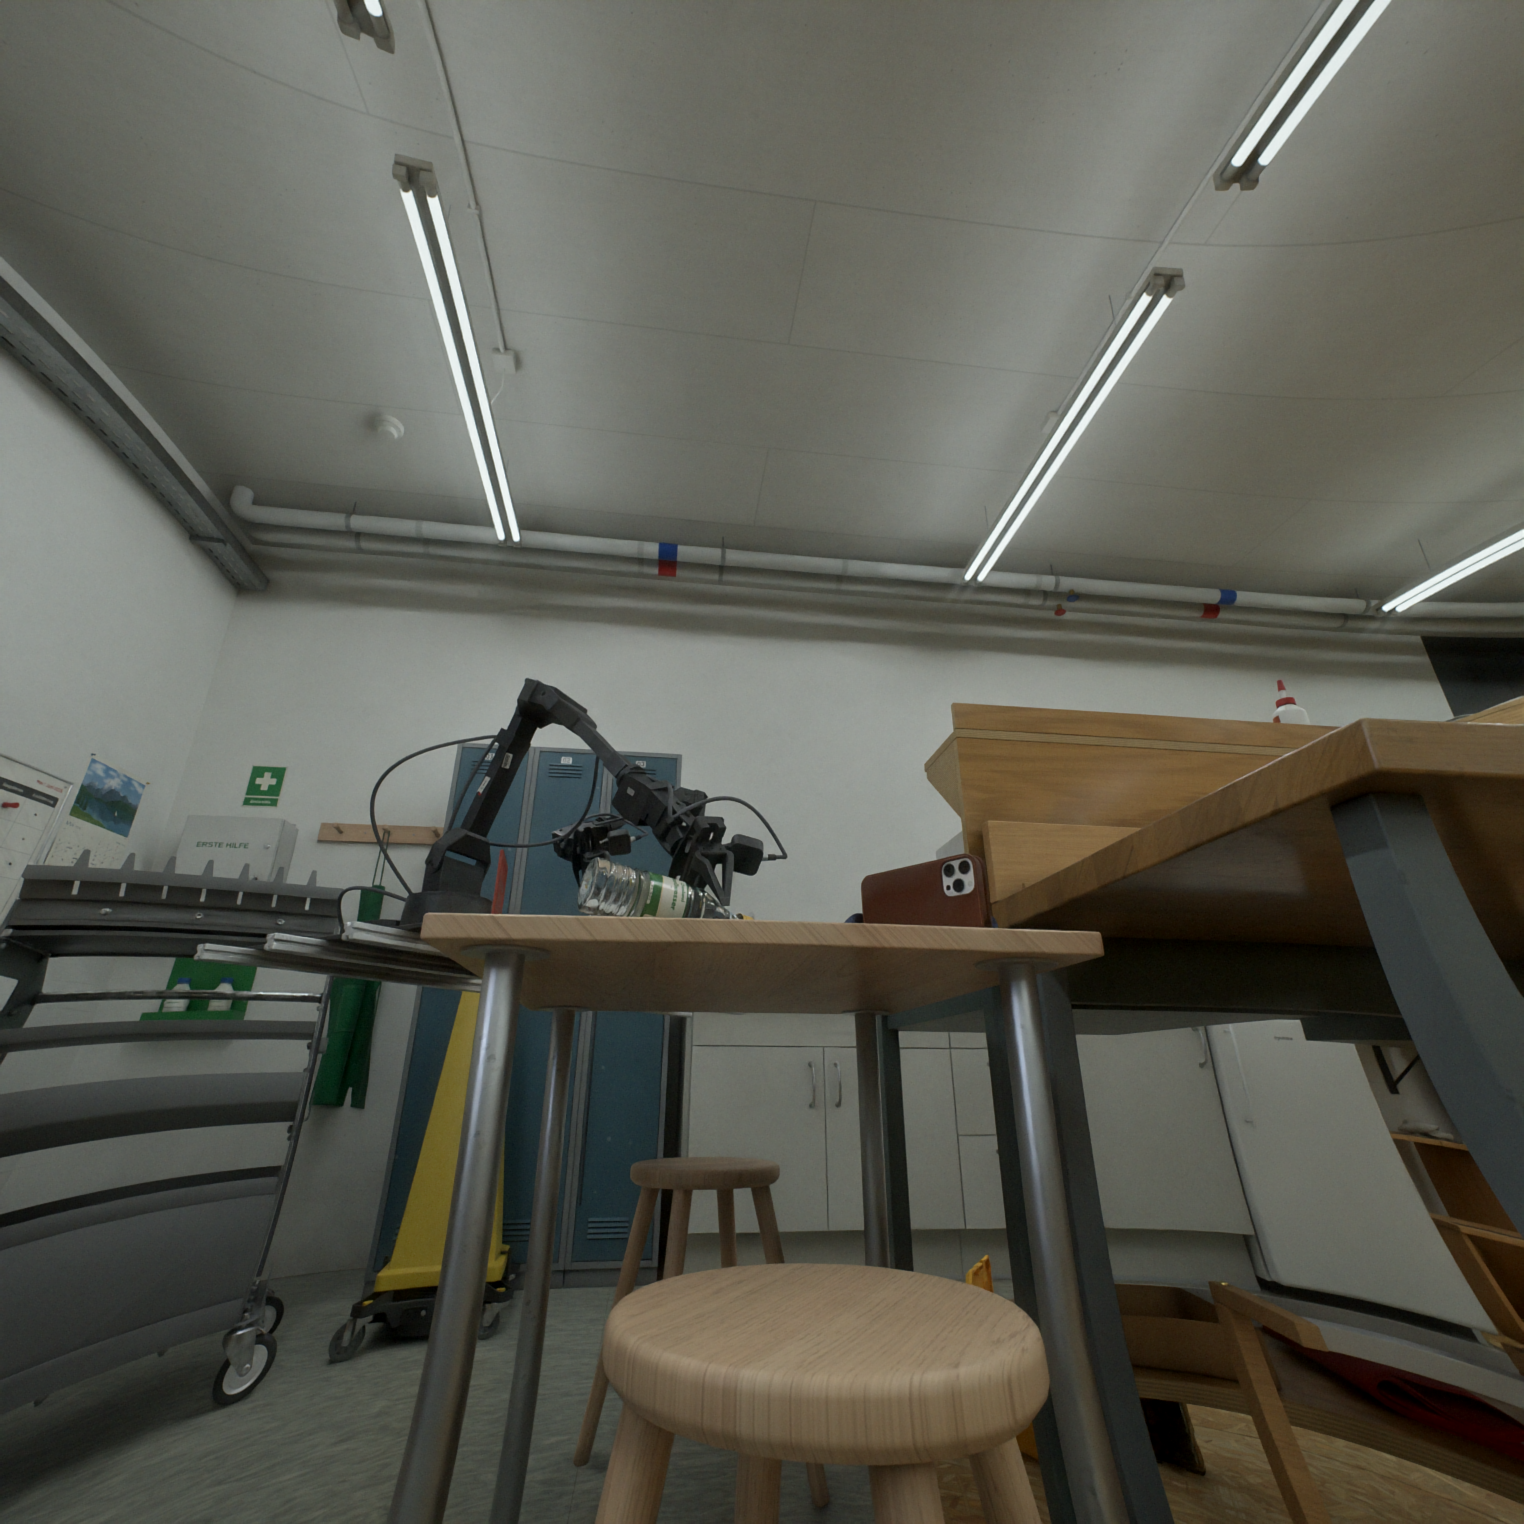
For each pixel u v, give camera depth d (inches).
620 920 30.71
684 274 103.12
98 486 117.12
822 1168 105.84
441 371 117.41
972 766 53.08
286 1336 88.55
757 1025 111.57
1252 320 109.84
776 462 133.65
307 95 88.35
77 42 89.64
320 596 153.14
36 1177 115.52
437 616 154.76
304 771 139.97
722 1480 54.27
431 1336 27.09
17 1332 71.53
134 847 126.61
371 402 122.87
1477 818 26.98
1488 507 146.98
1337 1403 44.55
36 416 109.17
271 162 93.84
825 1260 104.12
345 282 105.09
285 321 110.64
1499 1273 132.35
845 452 131.52
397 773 141.95
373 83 86.65
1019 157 90.76
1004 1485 21.17
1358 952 52.66
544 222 97.26
